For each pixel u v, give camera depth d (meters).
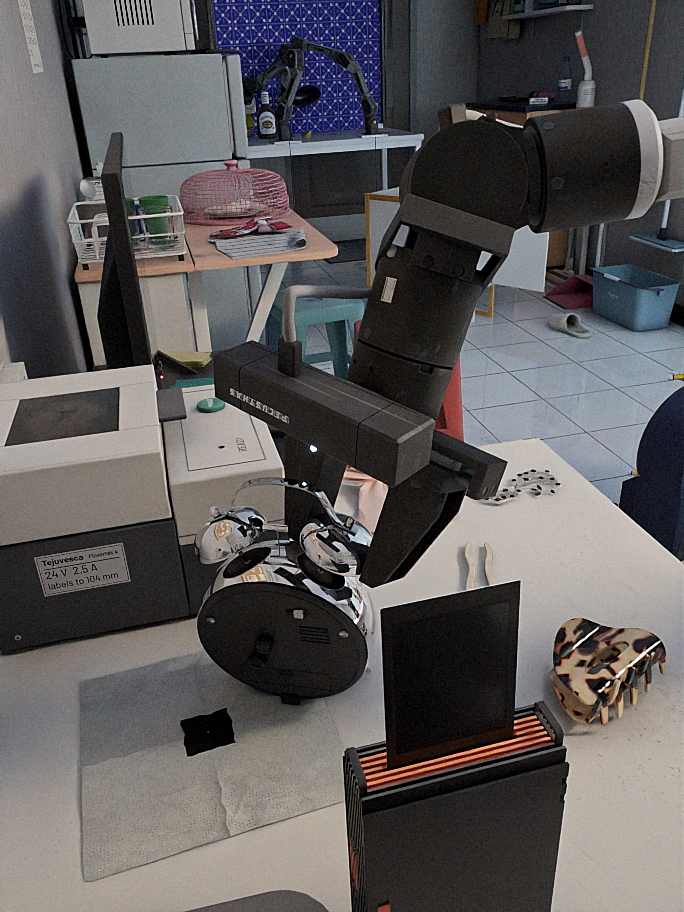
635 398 2.751
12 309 1.050
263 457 0.553
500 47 4.731
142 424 0.552
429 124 5.149
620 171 0.372
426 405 0.410
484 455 0.402
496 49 4.785
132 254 0.899
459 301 0.393
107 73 2.539
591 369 3.023
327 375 0.381
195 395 0.666
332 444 0.359
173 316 1.823
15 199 1.216
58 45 2.528
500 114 4.158
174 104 2.627
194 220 2.287
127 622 0.566
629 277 3.672
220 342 3.038
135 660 0.544
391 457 0.336
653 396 2.759
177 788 0.444
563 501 0.711
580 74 3.943
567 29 3.999
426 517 0.408
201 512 0.540
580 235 4.061
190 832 0.418
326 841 0.411
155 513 0.532
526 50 4.433
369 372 0.406
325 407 0.354
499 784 0.296
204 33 4.594
